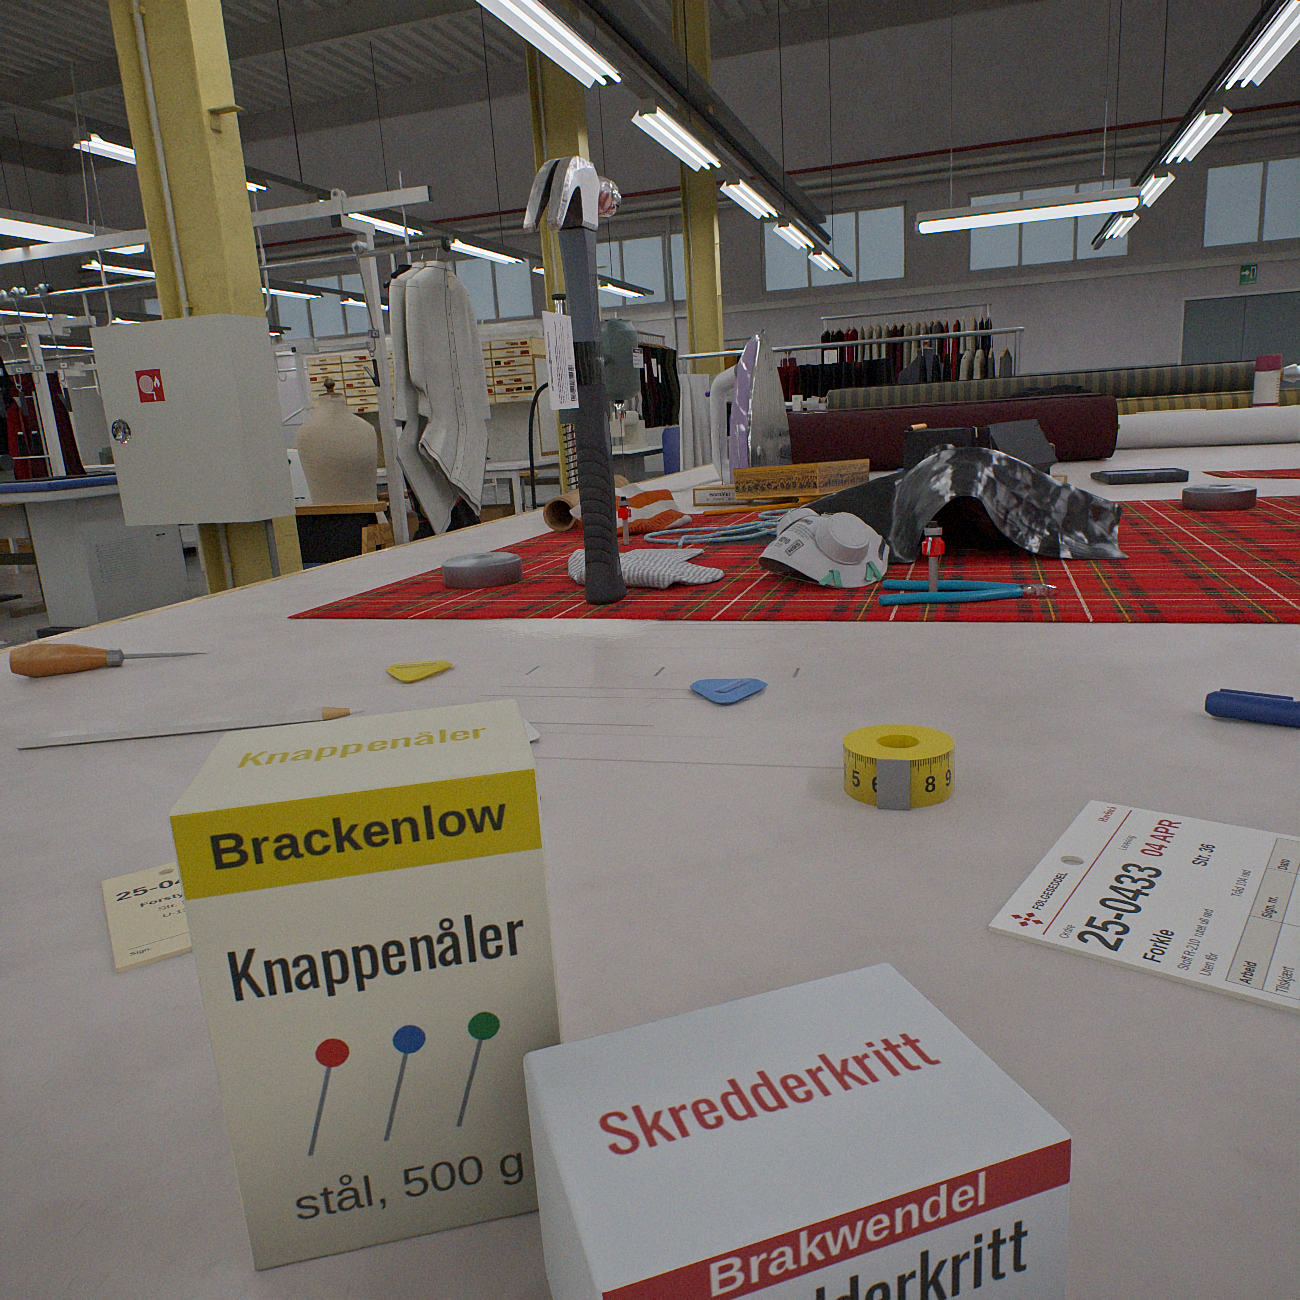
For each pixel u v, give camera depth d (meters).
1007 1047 0.227
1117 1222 0.178
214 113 3.144
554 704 0.525
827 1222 0.128
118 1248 0.186
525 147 15.947
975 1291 0.139
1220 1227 0.176
